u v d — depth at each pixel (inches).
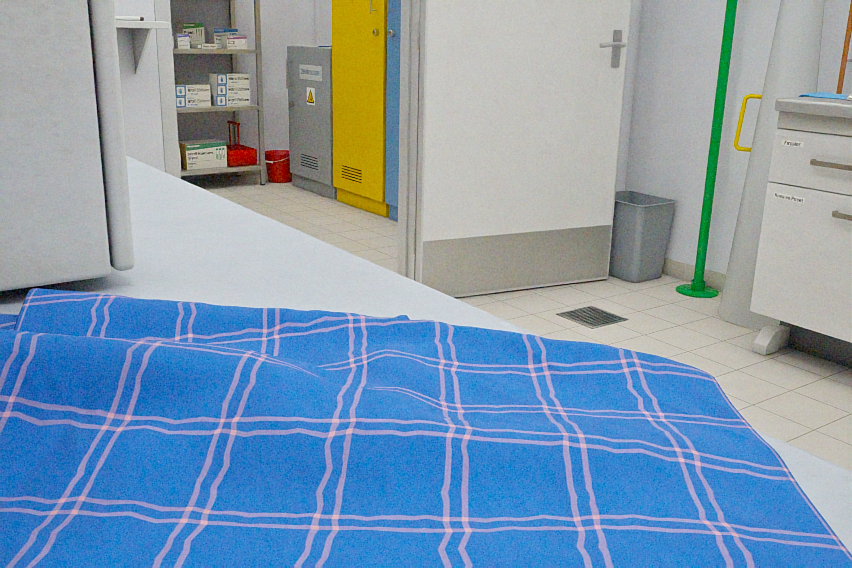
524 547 12.21
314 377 15.79
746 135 138.05
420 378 17.36
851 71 122.57
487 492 13.62
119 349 15.58
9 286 22.56
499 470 13.96
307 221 191.80
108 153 23.21
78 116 22.49
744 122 138.00
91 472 13.79
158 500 13.31
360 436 14.30
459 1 125.17
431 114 128.20
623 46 136.48
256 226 32.25
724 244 144.59
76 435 14.56
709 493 13.84
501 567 11.74
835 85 124.80
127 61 103.36
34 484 13.68
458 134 131.04
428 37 124.64
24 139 21.87
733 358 116.20
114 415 14.97
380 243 173.74
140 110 105.70
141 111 105.80
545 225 142.60
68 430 14.64
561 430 14.88
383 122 190.83
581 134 140.70
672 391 17.73
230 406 15.00
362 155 200.06
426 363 18.24
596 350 18.90
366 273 26.42
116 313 20.19
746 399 103.18
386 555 12.16
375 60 189.38
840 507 13.86
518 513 13.17
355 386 16.88
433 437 14.30
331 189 217.10
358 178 203.16
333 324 20.02
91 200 23.22
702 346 120.41
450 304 23.63
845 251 103.72
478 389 17.44
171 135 108.60
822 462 15.32
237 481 13.76
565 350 18.97
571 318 130.43
